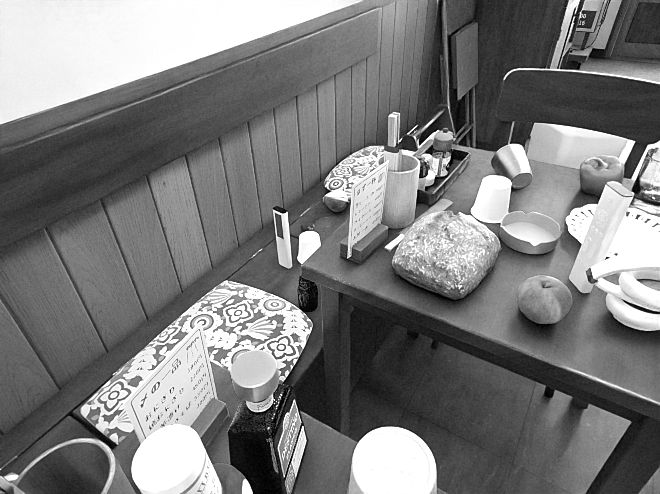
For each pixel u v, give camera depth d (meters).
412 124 2.178
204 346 0.492
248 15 1.049
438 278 0.688
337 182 1.495
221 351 0.938
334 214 1.402
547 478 1.180
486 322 0.670
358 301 0.811
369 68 1.631
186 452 0.274
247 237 1.302
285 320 1.002
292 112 1.308
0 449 0.824
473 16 2.298
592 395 0.650
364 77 1.619
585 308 0.689
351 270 0.771
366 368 1.459
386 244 0.827
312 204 1.451
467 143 2.654
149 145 0.896
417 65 2.008
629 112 1.228
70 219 0.826
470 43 2.251
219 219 1.173
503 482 1.173
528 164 0.957
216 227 1.172
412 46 1.898
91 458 0.426
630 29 3.923
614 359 0.614
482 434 1.275
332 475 0.498
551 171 1.028
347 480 0.493
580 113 1.301
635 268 0.604
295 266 1.205
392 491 0.346
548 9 2.265
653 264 0.596
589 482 1.172
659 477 1.182
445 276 0.684
